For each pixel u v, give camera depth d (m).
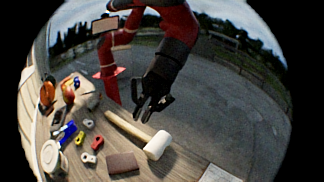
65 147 0.334
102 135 0.422
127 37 0.667
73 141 0.371
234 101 2.103
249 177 0.727
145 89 0.264
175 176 0.306
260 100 2.286
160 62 0.236
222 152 1.191
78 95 0.652
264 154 0.898
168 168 0.331
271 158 0.719
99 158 0.338
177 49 0.224
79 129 0.430
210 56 4.552
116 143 0.400
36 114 0.330
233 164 1.004
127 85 2.426
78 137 0.373
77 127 0.437
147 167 0.333
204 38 4.160
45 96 0.469
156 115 1.739
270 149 0.896
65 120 0.461
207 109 1.865
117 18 0.597
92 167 0.302
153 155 0.318
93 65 3.903
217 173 0.286
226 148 1.229
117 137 0.422
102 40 0.605
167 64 0.234
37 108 0.377
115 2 0.201
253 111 1.835
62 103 0.581
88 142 0.384
